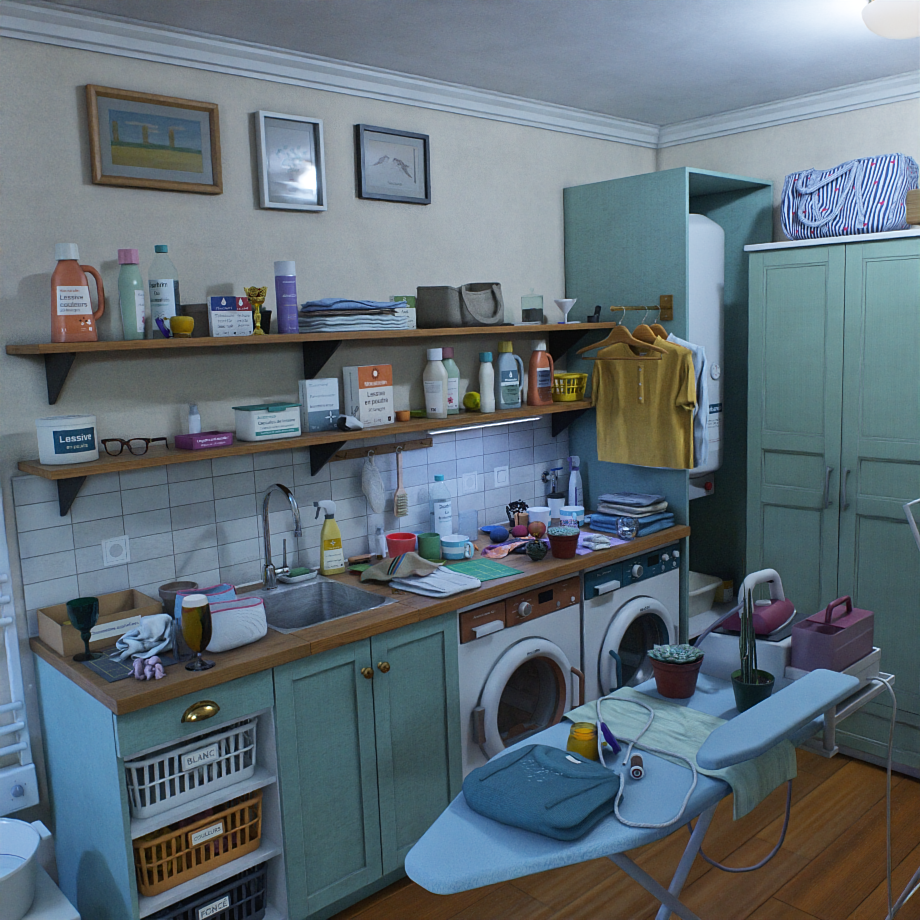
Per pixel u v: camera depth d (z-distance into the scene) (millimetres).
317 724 2491
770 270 3475
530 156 3737
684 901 2678
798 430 3470
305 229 3043
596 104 3736
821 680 1802
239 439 2781
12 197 2420
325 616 3009
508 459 3783
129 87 2606
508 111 3591
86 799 2330
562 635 3197
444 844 1447
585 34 2816
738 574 4212
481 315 3260
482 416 3283
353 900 2721
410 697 2714
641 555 3477
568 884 2784
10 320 2442
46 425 2366
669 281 3545
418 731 2747
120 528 2689
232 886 2384
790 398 3479
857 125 3598
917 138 3438
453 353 3347
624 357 3378
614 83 3413
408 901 2729
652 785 1607
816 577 3488
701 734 1788
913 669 3250
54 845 2613
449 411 3358
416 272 3380
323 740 2509
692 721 1847
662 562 3569
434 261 3435
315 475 3141
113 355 2641
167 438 2774
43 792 2603
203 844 2325
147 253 2684
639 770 1624
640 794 1578
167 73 2678
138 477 2714
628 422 3564
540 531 3469
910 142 3458
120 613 2455
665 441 3456
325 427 2973
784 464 3531
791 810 3151
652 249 3585
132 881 2172
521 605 3019
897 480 3213
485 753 2992
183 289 2769
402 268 3334
